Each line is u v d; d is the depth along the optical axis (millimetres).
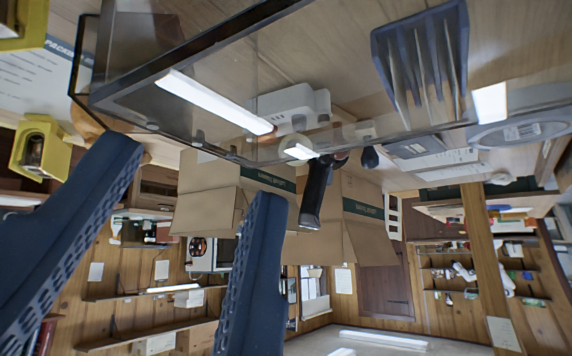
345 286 5712
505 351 1805
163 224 2768
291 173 652
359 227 739
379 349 4143
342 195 705
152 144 561
